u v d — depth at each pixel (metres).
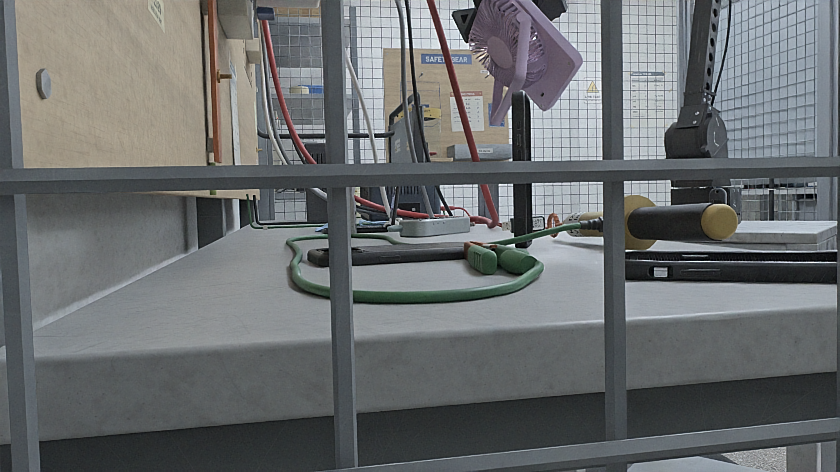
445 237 0.858
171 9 0.554
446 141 3.302
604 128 0.119
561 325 0.262
